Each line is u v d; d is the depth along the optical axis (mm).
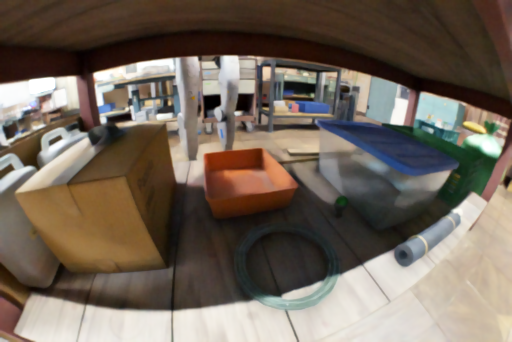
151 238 256
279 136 1827
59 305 150
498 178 410
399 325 305
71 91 2304
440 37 228
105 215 209
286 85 3751
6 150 153
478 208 441
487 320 176
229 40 539
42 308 123
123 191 206
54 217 171
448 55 300
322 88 2289
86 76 417
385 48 482
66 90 2060
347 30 408
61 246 193
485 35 114
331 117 2029
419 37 285
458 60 292
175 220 428
